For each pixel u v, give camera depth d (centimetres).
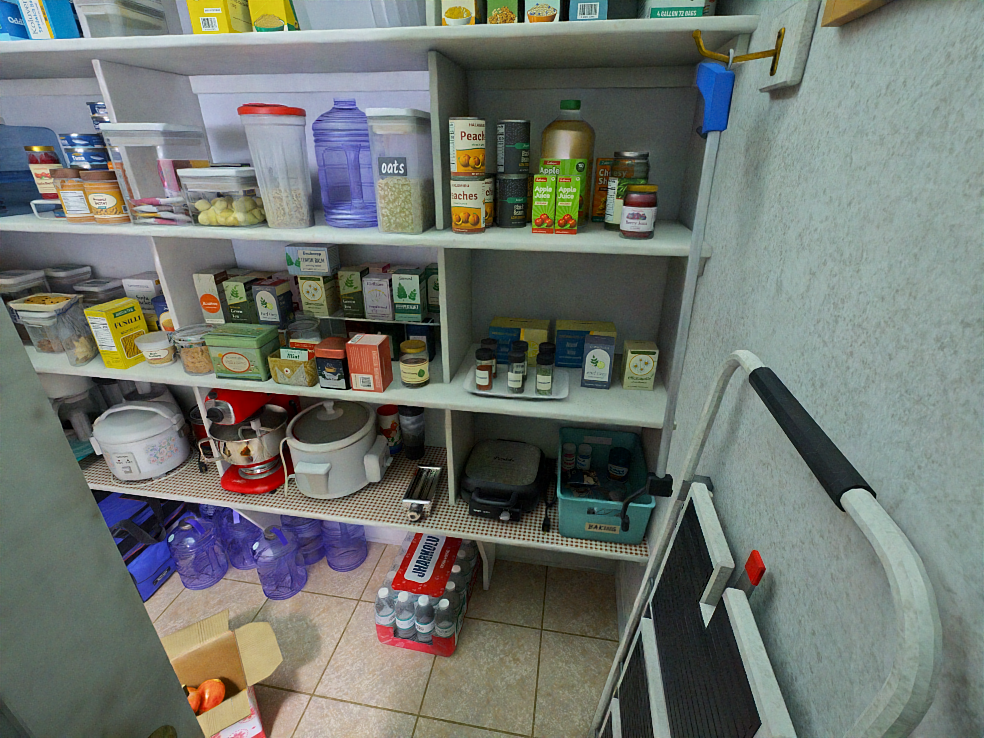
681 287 113.4
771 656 54.2
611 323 134.3
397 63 107.9
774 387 51.3
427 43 86.8
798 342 53.6
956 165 33.0
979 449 29.4
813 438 42.4
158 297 137.8
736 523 67.7
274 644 128.5
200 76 127.8
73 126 141.9
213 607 166.8
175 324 131.3
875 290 40.7
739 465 68.3
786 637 51.2
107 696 41.9
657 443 127.2
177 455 155.4
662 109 114.8
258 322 137.5
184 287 132.3
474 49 91.9
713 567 58.9
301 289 130.9
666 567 76.5
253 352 121.5
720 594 59.7
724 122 65.1
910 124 38.0
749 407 66.3
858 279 43.3
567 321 135.6
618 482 148.9
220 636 130.4
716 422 79.9
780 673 51.9
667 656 69.3
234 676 137.8
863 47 45.4
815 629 45.8
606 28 78.4
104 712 41.6
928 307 34.5
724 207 84.8
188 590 173.1
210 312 135.5
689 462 75.1
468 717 135.1
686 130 115.8
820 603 45.3
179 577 178.3
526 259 136.0
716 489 77.3
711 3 95.5
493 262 138.0
